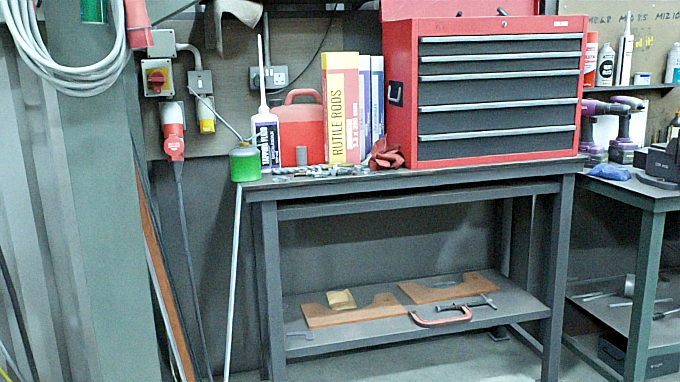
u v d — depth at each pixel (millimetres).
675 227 2735
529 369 2483
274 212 1856
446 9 2167
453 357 2594
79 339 2390
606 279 2658
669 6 2402
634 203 1954
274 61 2203
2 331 2274
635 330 2033
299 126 1996
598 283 2625
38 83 2103
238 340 2482
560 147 2059
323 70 1930
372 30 2289
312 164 2046
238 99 2205
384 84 2122
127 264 1718
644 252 1956
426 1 2143
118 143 1625
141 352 1799
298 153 1982
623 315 2317
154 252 1819
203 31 2111
